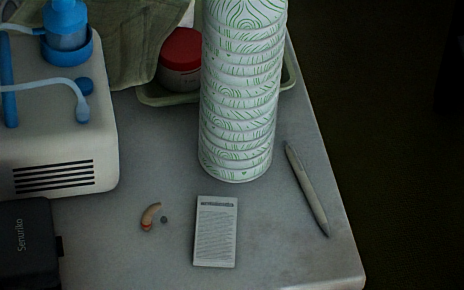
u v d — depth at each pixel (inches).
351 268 48.88
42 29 49.49
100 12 57.34
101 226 49.71
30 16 56.96
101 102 48.89
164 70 53.56
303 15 104.58
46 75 49.65
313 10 105.03
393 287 87.04
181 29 54.10
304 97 54.72
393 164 94.37
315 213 50.22
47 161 47.97
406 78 100.31
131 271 48.36
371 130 96.51
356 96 98.78
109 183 49.83
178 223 49.97
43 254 45.83
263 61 46.17
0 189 48.79
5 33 49.15
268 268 48.72
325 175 51.89
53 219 49.84
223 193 51.06
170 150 52.44
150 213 48.91
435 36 103.63
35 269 45.39
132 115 53.63
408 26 104.27
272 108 48.87
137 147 52.47
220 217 49.86
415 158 94.84
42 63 50.07
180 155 52.28
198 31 54.06
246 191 51.17
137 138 52.79
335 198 51.12
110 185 49.96
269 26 44.75
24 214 46.99
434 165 94.46
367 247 89.22
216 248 48.86
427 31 103.98
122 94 54.40
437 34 103.79
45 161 47.95
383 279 87.46
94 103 48.78
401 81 100.07
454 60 93.10
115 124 48.85
